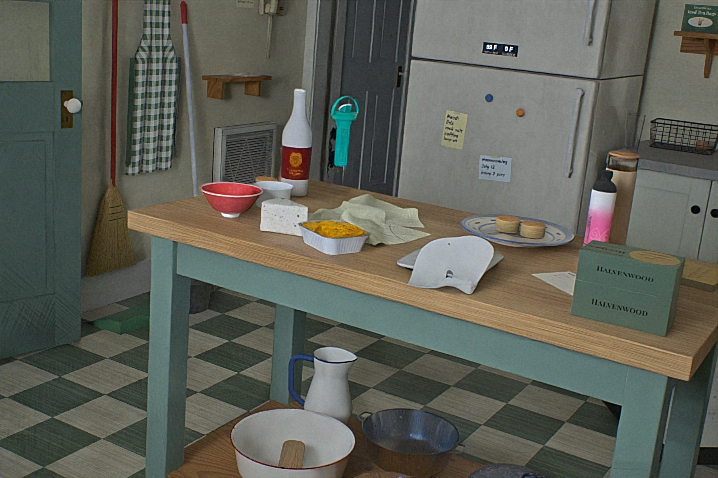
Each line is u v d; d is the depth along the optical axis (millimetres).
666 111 4067
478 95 3681
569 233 2185
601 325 1628
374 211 2212
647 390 1602
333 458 2422
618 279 1616
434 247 1820
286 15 4794
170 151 4162
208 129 4441
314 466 2395
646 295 1599
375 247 2007
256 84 4571
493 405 3383
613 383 1648
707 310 1766
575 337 1612
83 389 3229
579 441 3158
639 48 3858
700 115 3995
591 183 3656
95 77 3762
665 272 1576
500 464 2326
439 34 3724
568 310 1694
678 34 3804
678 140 4062
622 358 1574
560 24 3456
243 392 3312
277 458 2420
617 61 3616
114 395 3203
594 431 3244
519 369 1742
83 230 3877
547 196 3604
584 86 3450
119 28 3820
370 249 1988
